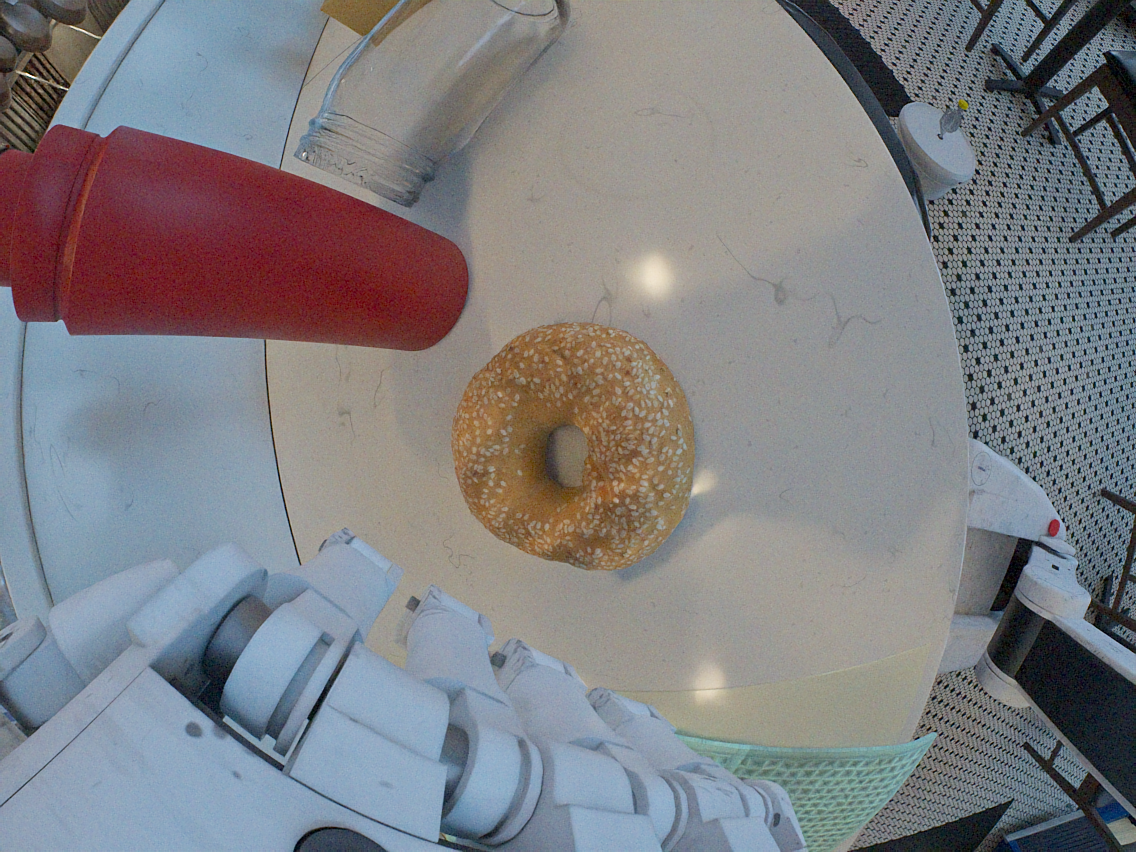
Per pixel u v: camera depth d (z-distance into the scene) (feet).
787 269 0.386
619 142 0.441
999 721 1.594
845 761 0.347
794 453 0.402
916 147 1.666
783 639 0.411
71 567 0.229
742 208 0.397
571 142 0.465
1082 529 1.319
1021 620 0.714
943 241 2.166
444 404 0.566
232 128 0.569
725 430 0.430
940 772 1.917
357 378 0.635
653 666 0.479
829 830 0.335
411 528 0.612
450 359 0.557
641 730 0.182
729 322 0.419
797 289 0.384
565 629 0.524
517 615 0.551
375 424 0.624
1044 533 1.087
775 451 0.410
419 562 0.613
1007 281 1.829
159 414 0.491
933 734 0.297
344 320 0.376
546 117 0.474
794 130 0.351
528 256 0.502
